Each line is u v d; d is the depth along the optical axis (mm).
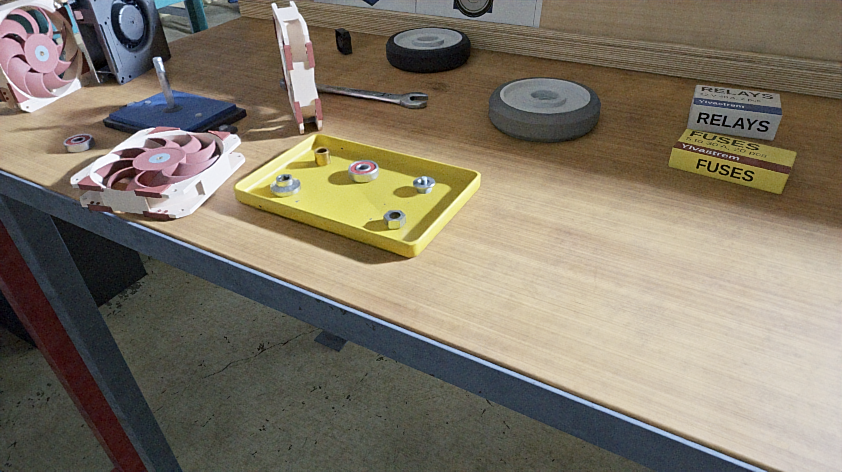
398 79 772
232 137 579
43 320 985
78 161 607
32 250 779
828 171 535
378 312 400
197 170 535
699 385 339
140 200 502
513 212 497
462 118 662
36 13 1372
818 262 427
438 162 543
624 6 754
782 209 486
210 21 4451
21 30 702
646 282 416
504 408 1398
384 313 399
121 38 793
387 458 1298
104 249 1716
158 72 643
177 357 1574
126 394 989
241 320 1686
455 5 869
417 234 470
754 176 509
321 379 1493
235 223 499
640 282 416
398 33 841
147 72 833
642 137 606
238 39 952
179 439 1359
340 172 561
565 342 371
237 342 1613
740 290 405
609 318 387
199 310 1728
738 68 701
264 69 825
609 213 491
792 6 666
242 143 628
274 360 1552
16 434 1387
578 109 596
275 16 639
